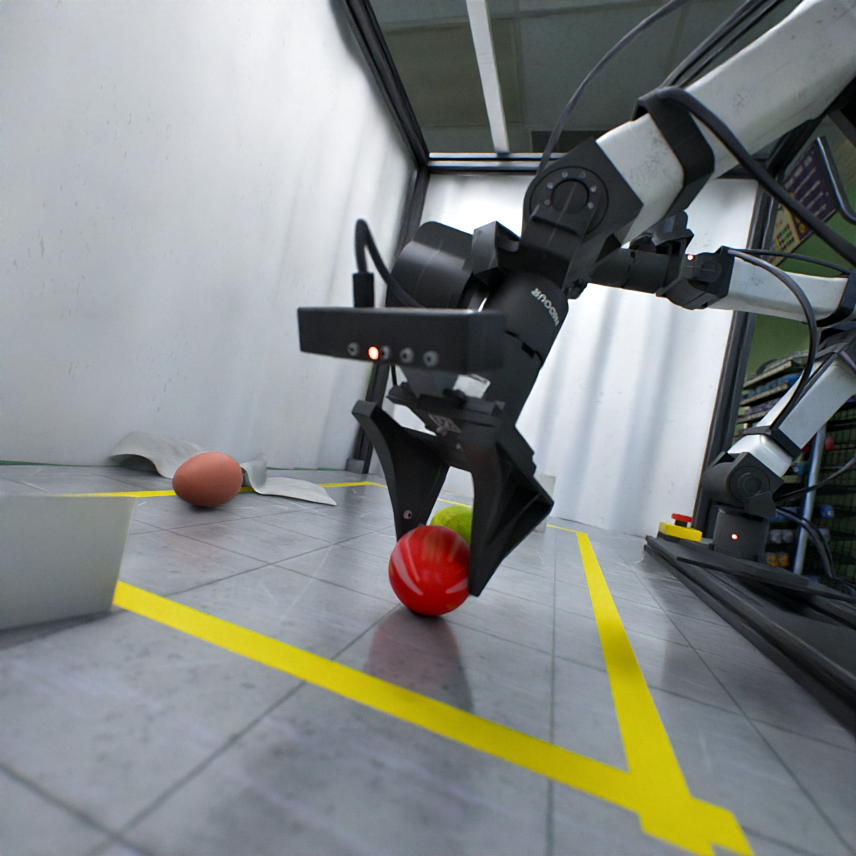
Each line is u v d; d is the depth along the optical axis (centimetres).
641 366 114.5
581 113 220.6
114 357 58.7
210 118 67.5
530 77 206.3
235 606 25.7
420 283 31.0
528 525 29.8
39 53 46.2
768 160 105.7
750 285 64.7
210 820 12.2
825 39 27.3
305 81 83.9
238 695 17.8
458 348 18.8
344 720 17.6
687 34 172.9
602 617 38.0
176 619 22.8
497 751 17.6
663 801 16.6
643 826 15.2
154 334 65.0
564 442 118.7
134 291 59.6
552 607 38.0
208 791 13.1
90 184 53.4
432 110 239.5
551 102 217.7
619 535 105.5
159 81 57.8
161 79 58.0
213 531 39.9
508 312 29.6
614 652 30.6
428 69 214.1
